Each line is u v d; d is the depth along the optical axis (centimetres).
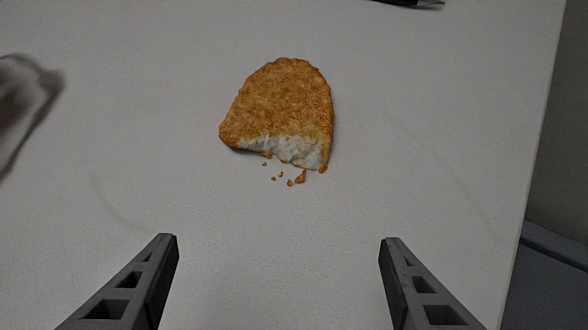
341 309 17.5
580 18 34.8
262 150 21.1
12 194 19.6
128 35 25.6
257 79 22.4
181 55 24.9
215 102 23.1
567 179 49.3
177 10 27.0
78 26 25.8
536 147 22.5
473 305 17.8
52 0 27.0
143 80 23.7
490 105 23.8
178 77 23.9
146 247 11.0
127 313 8.9
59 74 23.7
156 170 20.7
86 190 19.9
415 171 21.3
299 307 17.5
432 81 24.6
